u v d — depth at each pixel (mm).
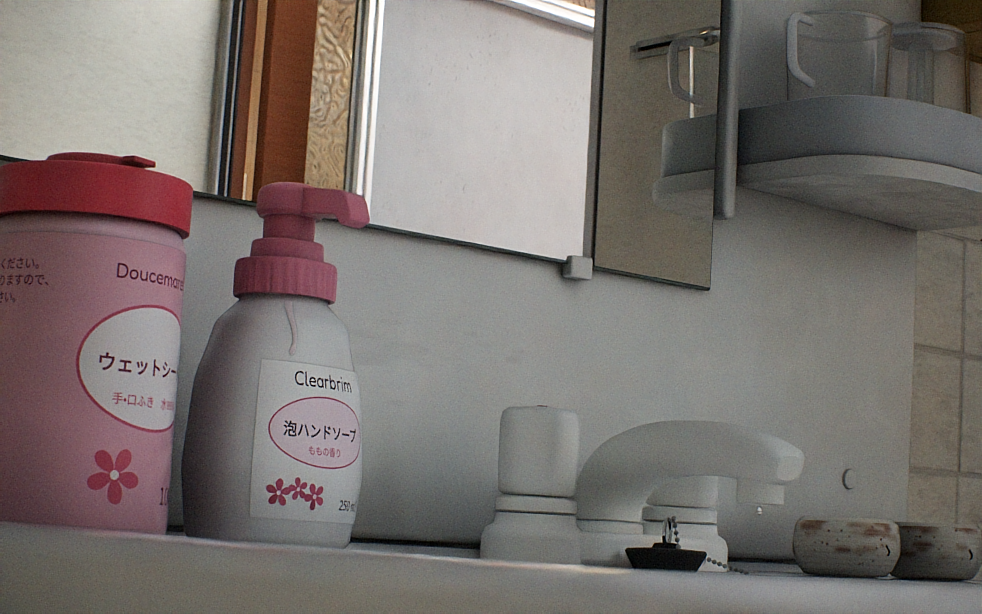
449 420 988
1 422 734
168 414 761
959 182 1100
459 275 997
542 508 923
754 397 1143
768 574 1008
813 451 1177
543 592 429
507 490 929
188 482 804
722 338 1127
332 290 837
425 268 983
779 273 1164
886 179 1093
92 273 736
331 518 819
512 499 928
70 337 732
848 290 1208
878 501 1217
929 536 1107
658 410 1089
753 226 1151
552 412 928
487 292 1009
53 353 731
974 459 1310
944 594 433
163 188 756
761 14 1167
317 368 818
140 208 747
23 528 626
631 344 1077
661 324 1094
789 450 888
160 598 544
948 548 1105
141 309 746
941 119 1103
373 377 957
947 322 1297
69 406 729
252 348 805
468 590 445
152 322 750
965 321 1312
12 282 740
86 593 577
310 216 838
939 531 1107
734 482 1128
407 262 975
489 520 1002
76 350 732
